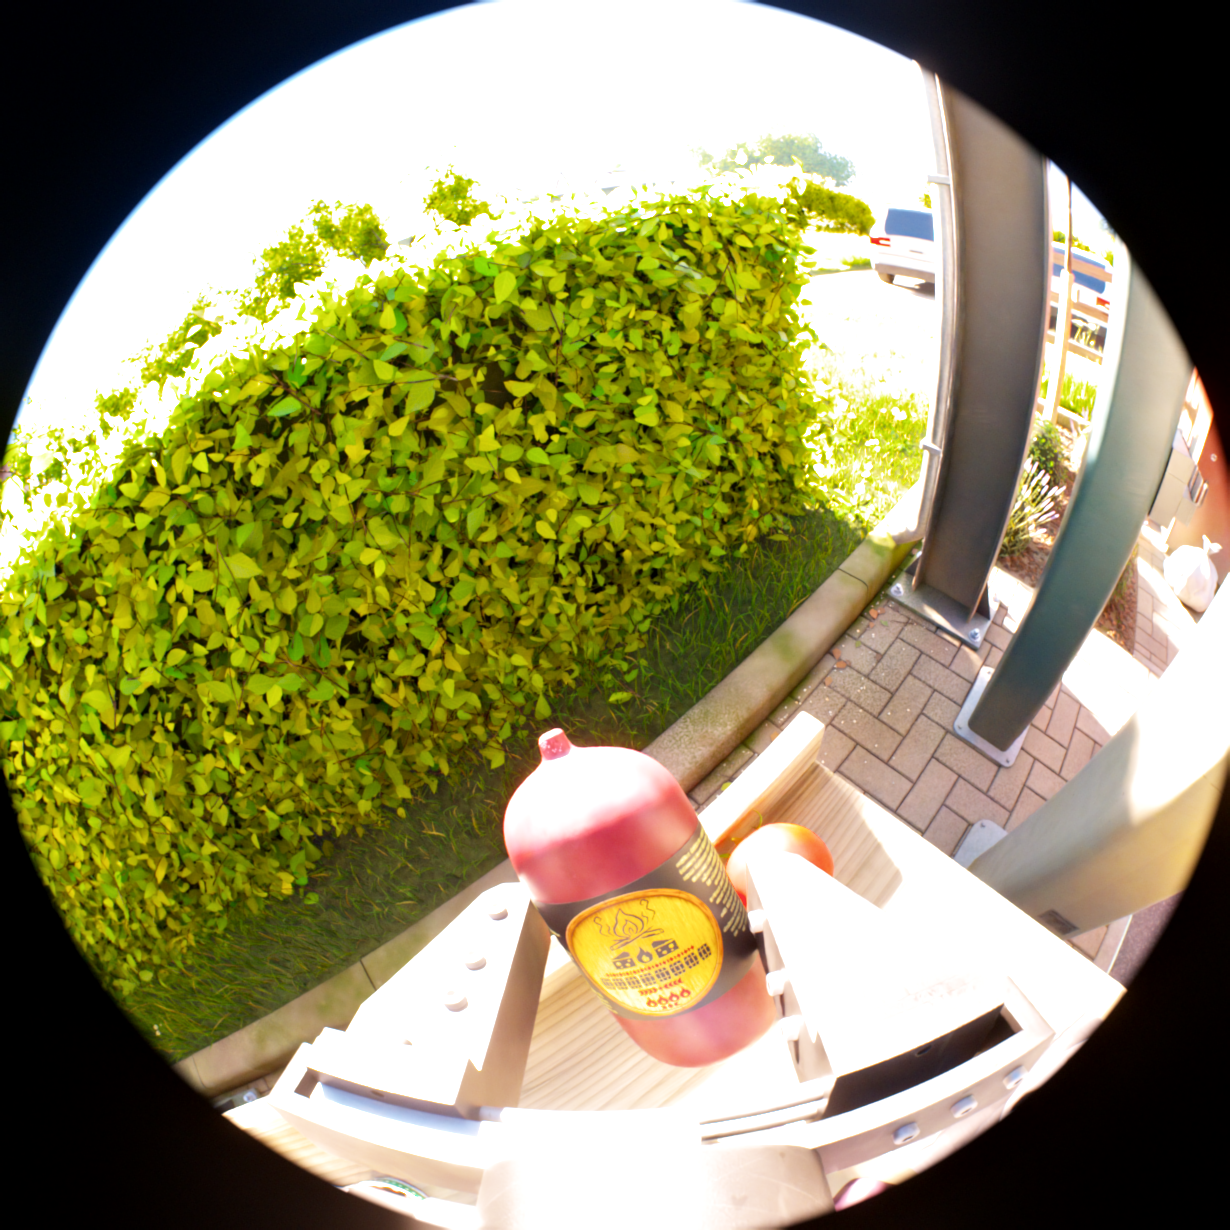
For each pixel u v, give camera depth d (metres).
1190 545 1.046
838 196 12.448
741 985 0.105
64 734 0.492
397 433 0.777
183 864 0.833
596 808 0.111
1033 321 0.671
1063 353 1.520
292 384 0.616
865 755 1.139
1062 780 0.884
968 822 0.927
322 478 0.748
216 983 0.734
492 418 0.939
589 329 0.882
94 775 0.535
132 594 0.579
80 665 0.515
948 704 1.165
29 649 0.416
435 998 0.082
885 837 0.263
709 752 1.160
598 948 0.104
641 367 1.040
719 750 1.187
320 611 0.907
